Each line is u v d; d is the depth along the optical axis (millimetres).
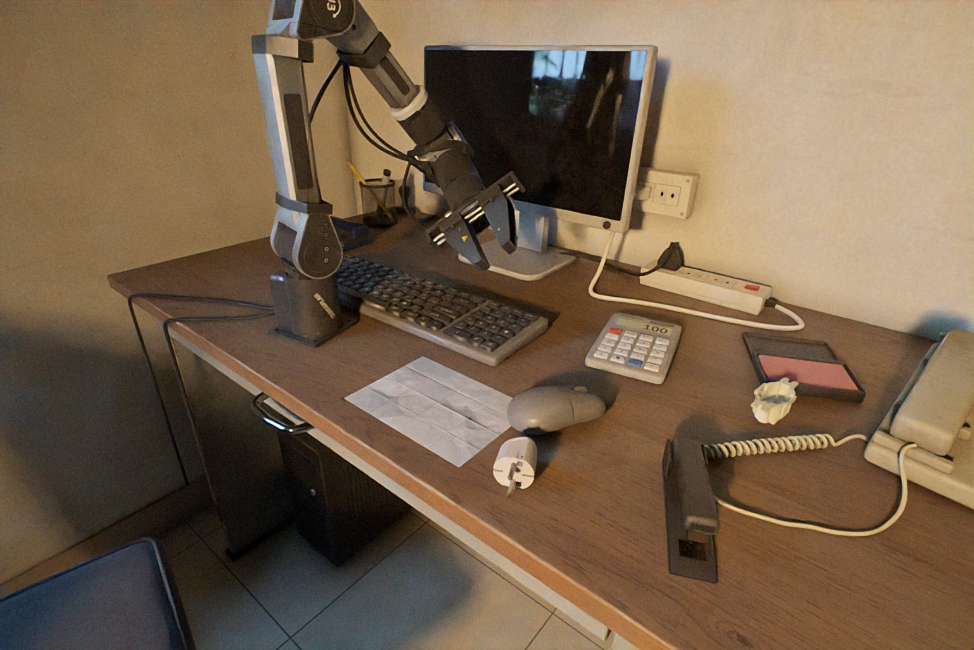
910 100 691
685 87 858
